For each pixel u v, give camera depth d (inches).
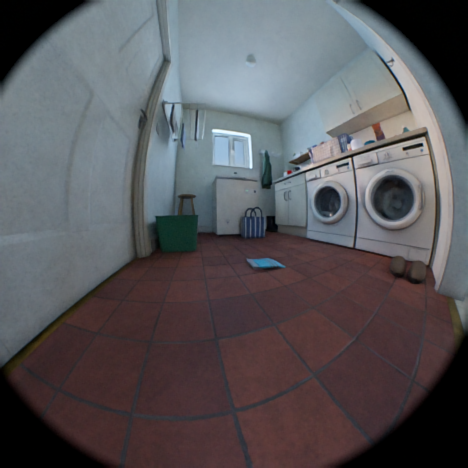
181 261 28.41
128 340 6.74
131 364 4.73
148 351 6.30
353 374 2.58
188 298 14.59
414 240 10.30
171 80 31.24
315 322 8.74
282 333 8.47
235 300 14.37
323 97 33.18
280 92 52.33
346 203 31.16
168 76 25.59
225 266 25.88
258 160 88.56
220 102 67.65
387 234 18.10
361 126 26.71
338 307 9.66
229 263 27.60
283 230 74.72
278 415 2.08
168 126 43.54
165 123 39.24
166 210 55.55
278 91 51.84
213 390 4.05
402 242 13.59
